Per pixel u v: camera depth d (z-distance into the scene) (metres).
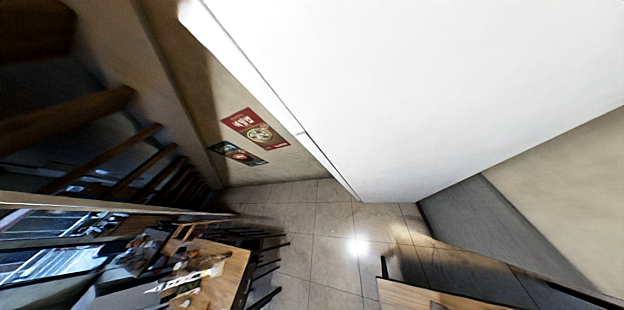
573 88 0.182
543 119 0.236
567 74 0.166
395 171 0.515
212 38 0.146
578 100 0.199
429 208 1.098
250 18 0.130
